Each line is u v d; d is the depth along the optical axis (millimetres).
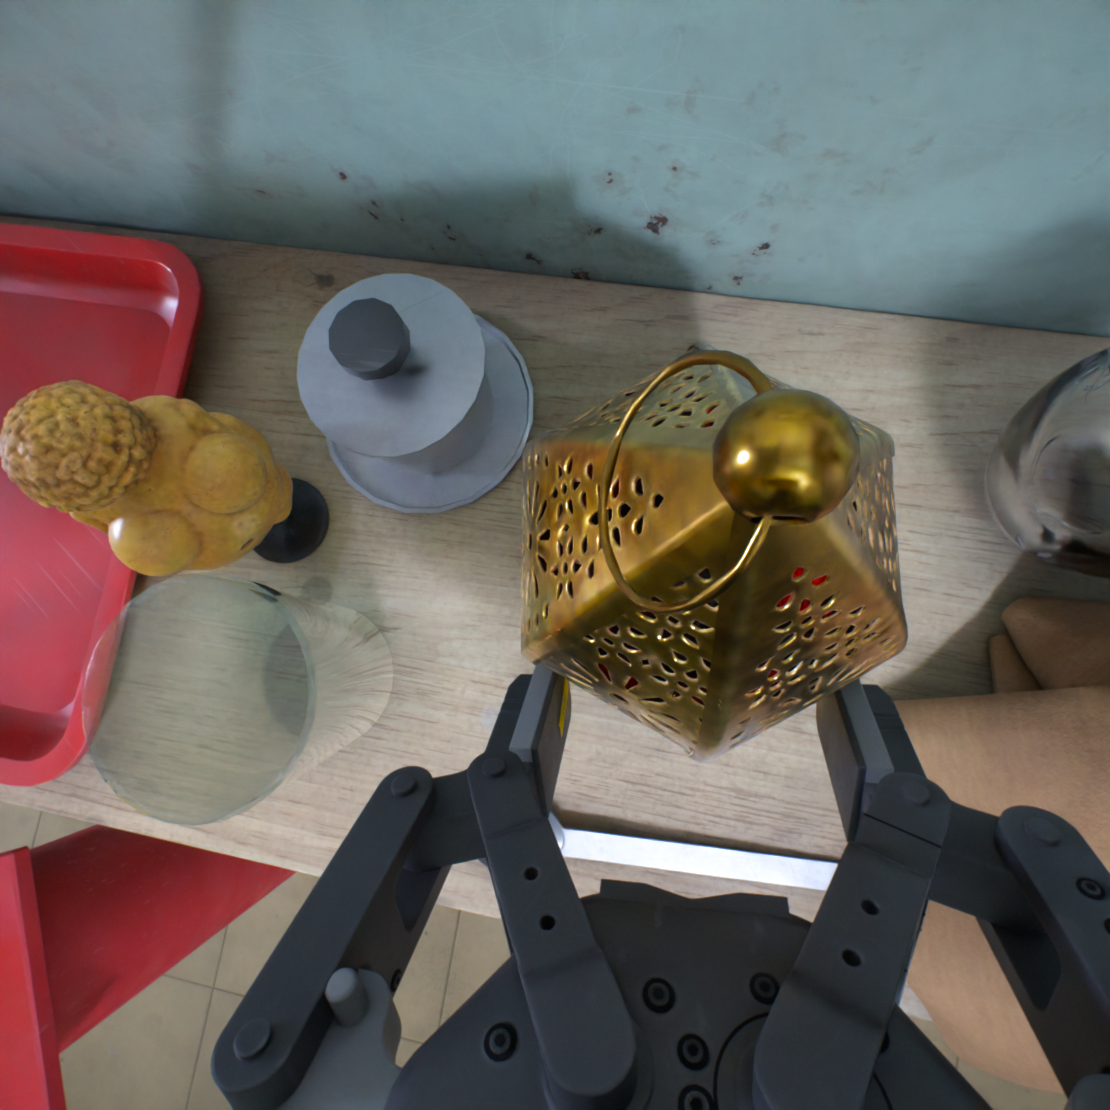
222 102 211
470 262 282
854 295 256
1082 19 139
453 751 256
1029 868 102
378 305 206
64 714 272
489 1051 88
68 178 272
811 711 245
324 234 281
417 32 172
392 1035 102
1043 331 256
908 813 114
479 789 130
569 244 256
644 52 166
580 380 272
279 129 219
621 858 239
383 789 132
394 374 224
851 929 92
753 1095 79
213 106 213
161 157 246
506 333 278
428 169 226
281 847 258
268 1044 91
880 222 213
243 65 194
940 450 253
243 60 192
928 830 110
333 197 252
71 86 216
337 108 205
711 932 100
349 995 97
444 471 271
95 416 159
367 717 262
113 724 272
